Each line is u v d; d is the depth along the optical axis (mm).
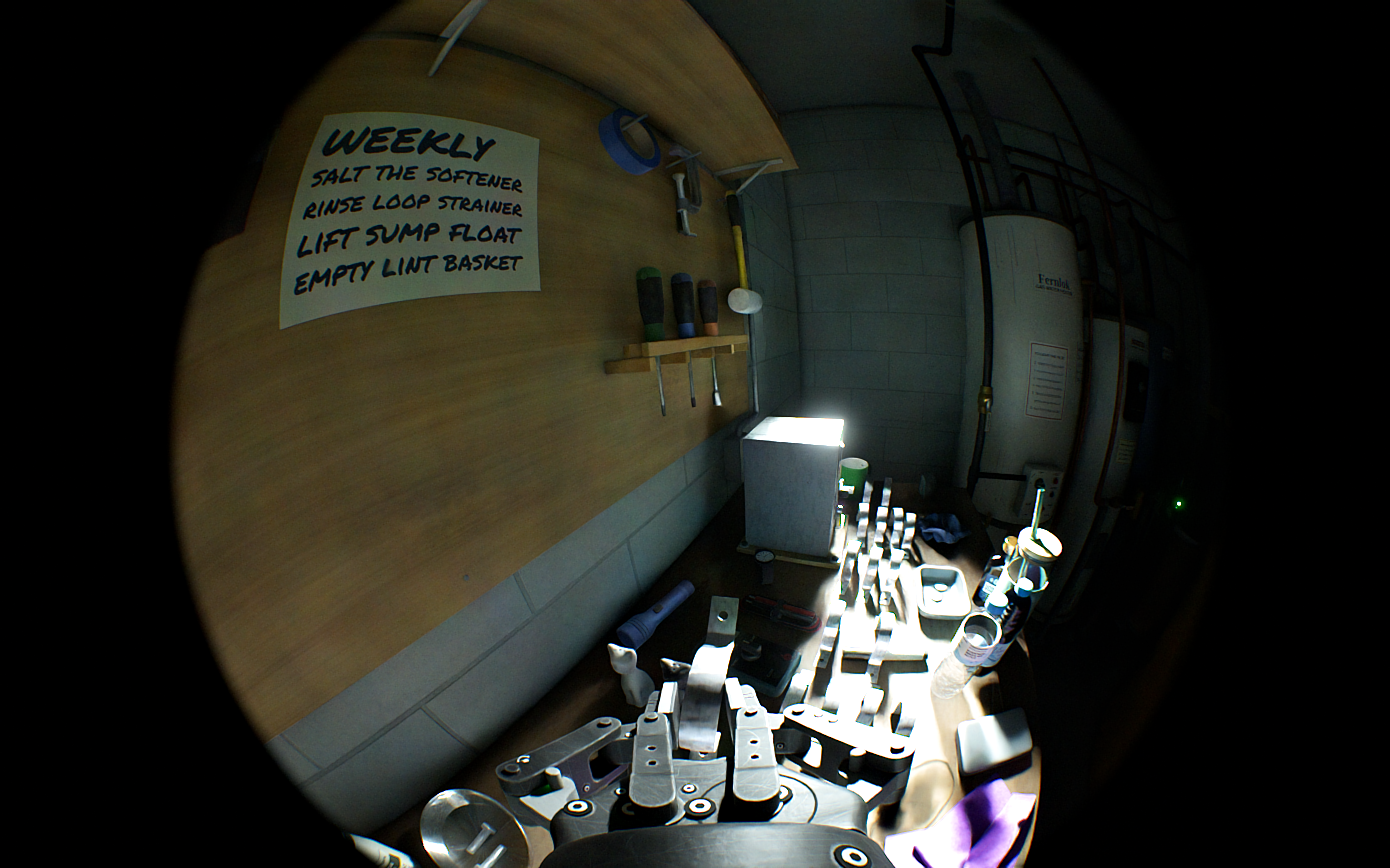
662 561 621
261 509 72
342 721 84
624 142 301
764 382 1136
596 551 456
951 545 561
